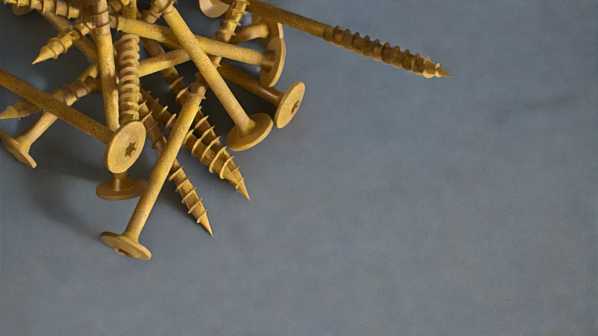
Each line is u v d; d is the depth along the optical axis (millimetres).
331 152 489
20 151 469
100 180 482
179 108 495
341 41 467
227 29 483
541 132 495
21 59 501
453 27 511
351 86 500
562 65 506
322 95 498
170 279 468
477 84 502
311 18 511
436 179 486
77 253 471
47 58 457
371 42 462
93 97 496
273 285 468
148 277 468
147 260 471
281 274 470
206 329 461
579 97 501
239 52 477
